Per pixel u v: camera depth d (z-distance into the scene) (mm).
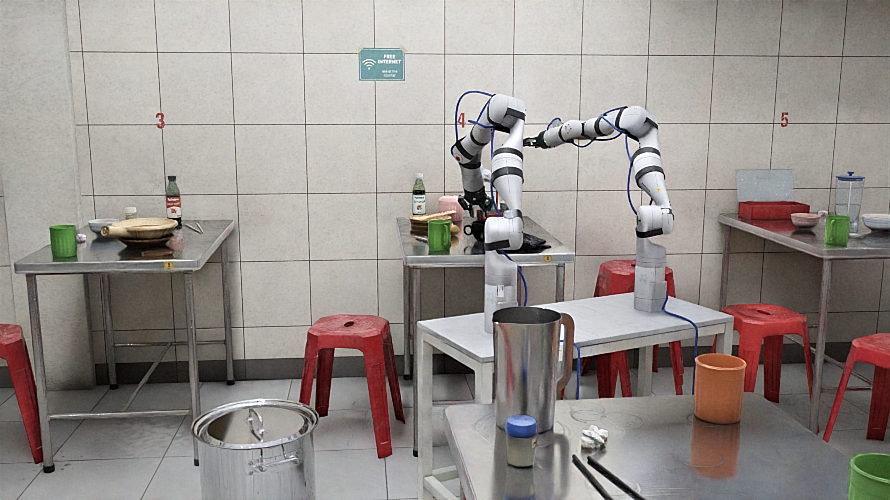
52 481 2841
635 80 3751
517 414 1372
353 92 3638
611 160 3808
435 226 2944
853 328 4087
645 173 2682
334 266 3774
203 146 3618
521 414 1370
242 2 3523
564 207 3828
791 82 3823
